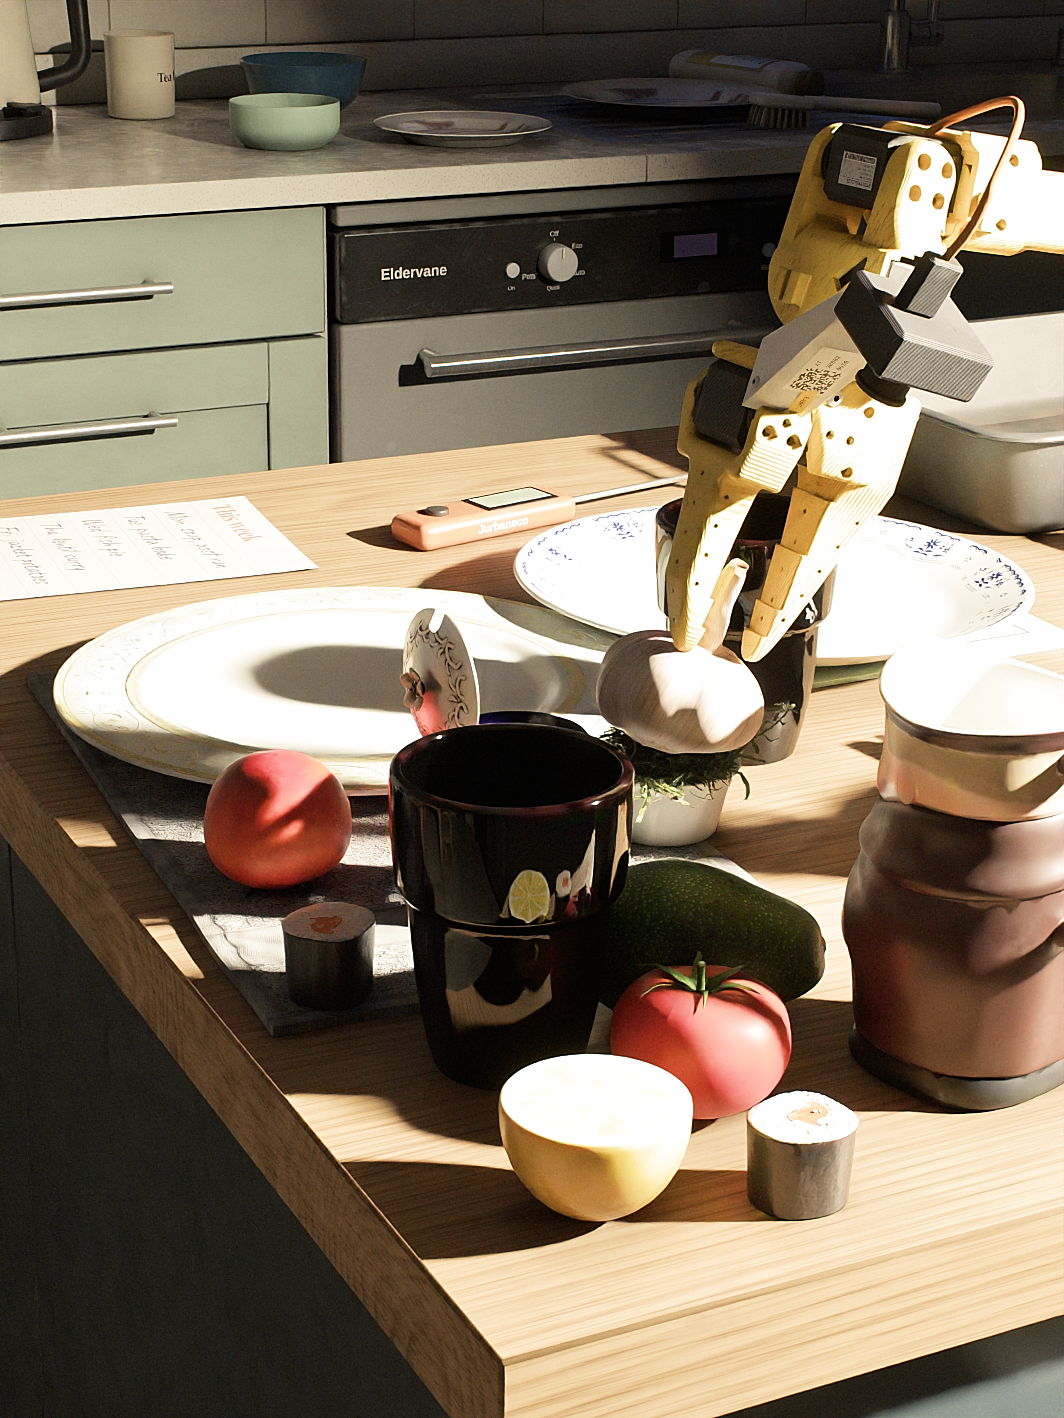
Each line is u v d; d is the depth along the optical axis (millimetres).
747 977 845
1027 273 3134
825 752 1155
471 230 2783
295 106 2899
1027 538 1473
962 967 830
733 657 879
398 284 2765
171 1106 1082
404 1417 881
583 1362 730
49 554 1417
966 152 833
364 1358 909
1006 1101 852
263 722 1142
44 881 1097
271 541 1444
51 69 2919
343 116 3083
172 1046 960
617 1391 739
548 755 882
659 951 876
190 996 931
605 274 2872
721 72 3297
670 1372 746
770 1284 755
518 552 1330
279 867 977
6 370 2611
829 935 978
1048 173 881
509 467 1602
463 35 3351
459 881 823
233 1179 1018
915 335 746
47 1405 1373
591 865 827
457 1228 781
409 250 2758
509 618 1263
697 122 3107
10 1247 1400
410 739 1125
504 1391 721
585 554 1363
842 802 1101
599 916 845
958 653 871
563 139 2930
